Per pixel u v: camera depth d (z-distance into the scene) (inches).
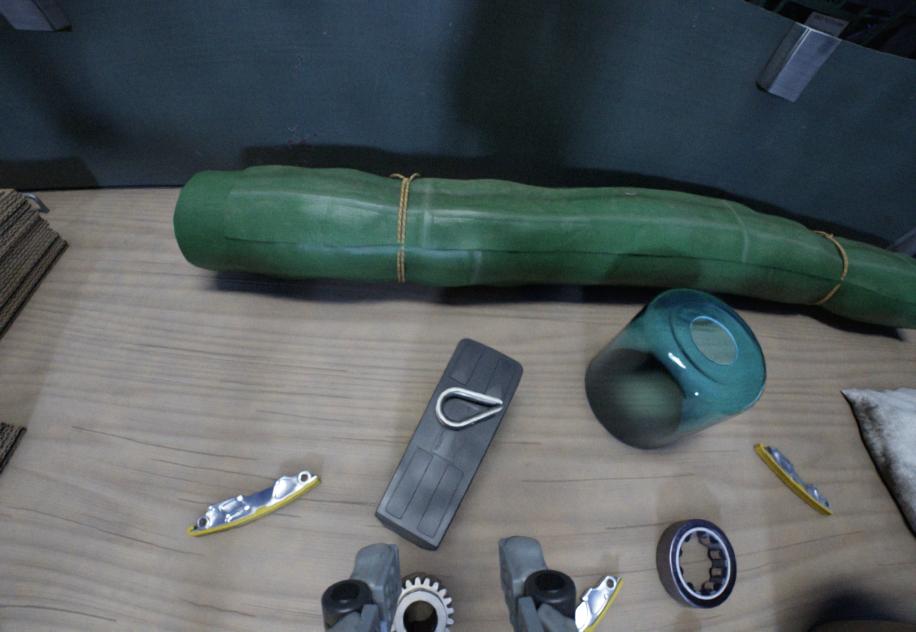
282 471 10.54
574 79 13.20
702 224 13.42
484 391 10.14
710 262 13.80
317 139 15.86
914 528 10.33
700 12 10.37
